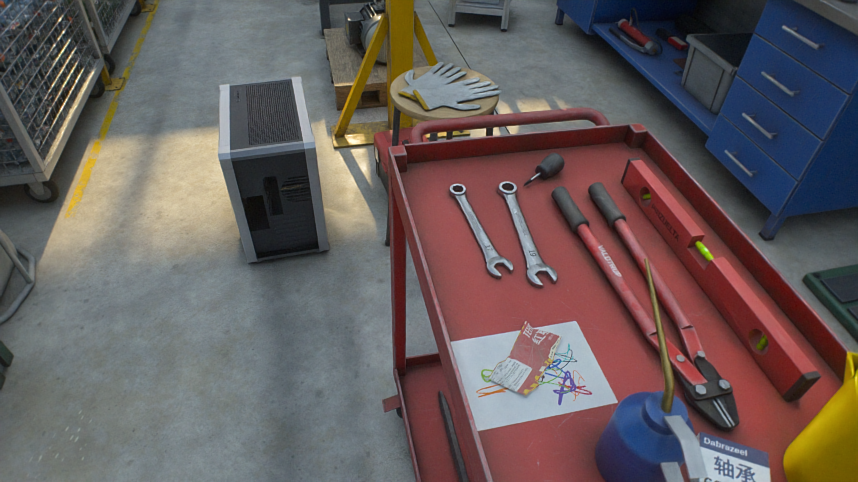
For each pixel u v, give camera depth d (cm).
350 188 222.2
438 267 79.3
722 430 61.5
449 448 127.4
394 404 141.5
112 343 163.5
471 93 148.3
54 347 161.5
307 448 141.7
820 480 52.3
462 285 76.9
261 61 304.4
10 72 194.9
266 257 187.0
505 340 70.1
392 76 228.9
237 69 296.7
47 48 226.2
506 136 98.5
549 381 65.8
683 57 281.5
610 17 311.1
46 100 212.4
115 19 294.6
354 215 210.1
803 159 182.3
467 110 143.5
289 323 171.4
